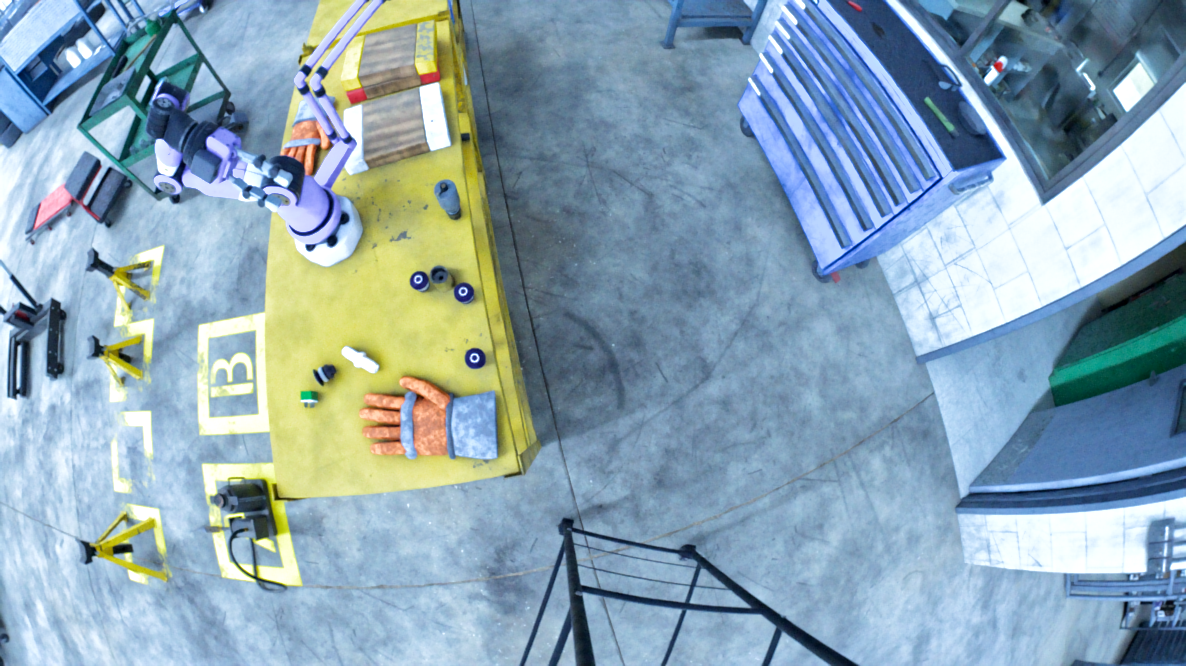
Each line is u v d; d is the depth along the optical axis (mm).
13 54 1328
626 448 1474
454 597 1160
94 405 1197
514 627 1119
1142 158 445
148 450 1189
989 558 961
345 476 588
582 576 1236
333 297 733
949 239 1401
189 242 1716
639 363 1628
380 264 771
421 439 612
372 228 804
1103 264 645
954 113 1054
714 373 1618
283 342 683
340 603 1076
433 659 1013
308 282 742
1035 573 939
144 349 1415
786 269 1844
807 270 1847
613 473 1429
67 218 1684
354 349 693
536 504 1361
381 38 958
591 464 1442
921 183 1051
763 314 1741
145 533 976
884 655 945
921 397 1559
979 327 1256
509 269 1778
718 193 2010
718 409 1552
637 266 1816
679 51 2483
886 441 1470
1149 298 962
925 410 1528
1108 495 454
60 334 1310
